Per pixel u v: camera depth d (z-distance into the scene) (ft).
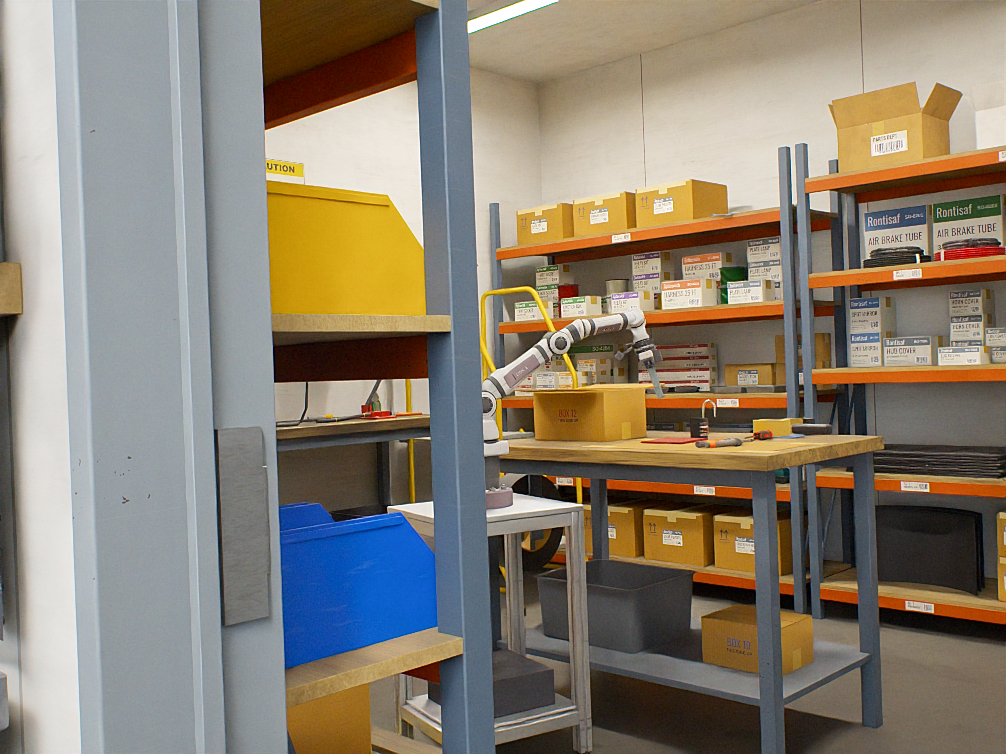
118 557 2.252
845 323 15.547
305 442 13.521
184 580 2.363
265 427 2.527
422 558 3.485
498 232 18.408
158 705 2.310
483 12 15.386
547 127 19.621
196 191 2.366
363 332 3.159
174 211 2.368
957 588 13.571
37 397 2.493
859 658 9.885
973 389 14.317
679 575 11.150
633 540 16.624
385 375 3.695
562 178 19.397
